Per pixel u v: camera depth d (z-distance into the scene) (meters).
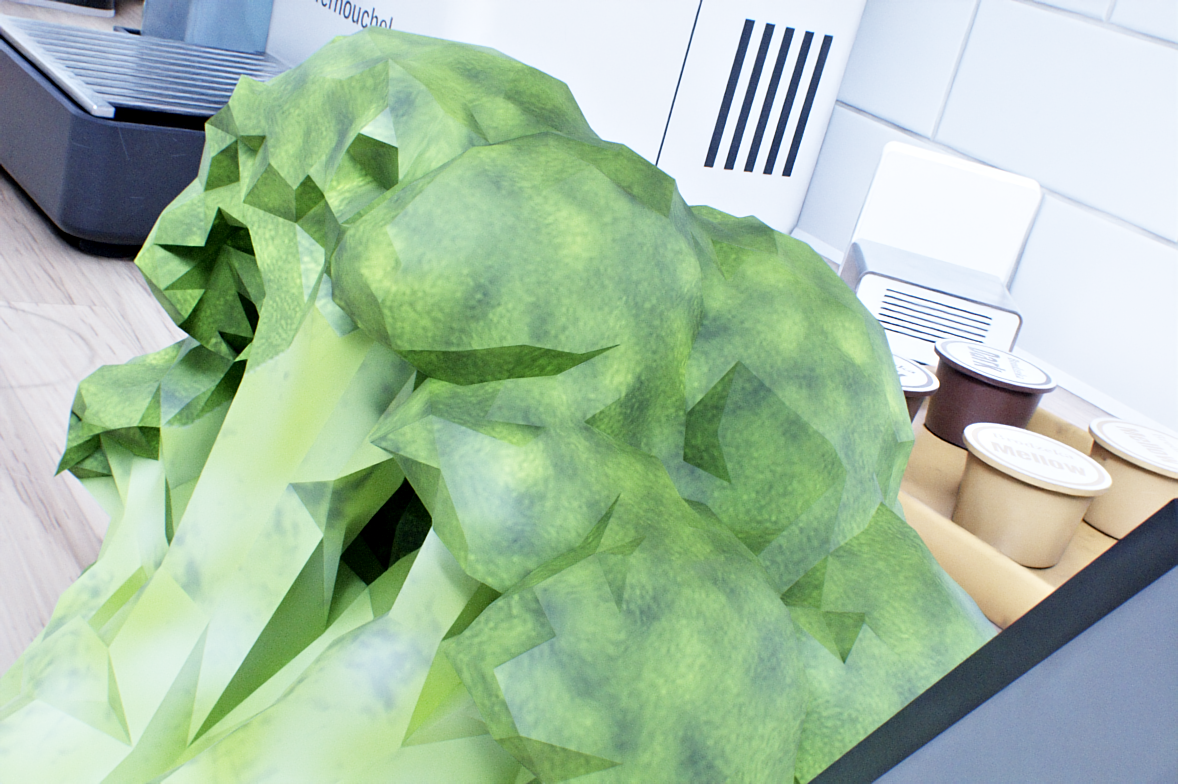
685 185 0.616
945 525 0.433
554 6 0.545
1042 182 0.694
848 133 0.797
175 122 0.636
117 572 0.190
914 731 0.055
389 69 0.151
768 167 0.637
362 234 0.136
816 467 0.147
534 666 0.122
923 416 0.564
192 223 0.180
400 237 0.135
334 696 0.137
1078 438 0.556
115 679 0.152
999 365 0.541
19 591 0.312
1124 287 0.657
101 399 0.195
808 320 0.153
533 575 0.127
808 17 0.615
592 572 0.127
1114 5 0.665
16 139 0.532
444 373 0.140
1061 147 0.686
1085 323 0.673
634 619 0.124
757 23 0.602
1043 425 0.568
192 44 0.618
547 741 0.120
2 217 0.523
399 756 0.134
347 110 0.155
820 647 0.137
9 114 0.538
